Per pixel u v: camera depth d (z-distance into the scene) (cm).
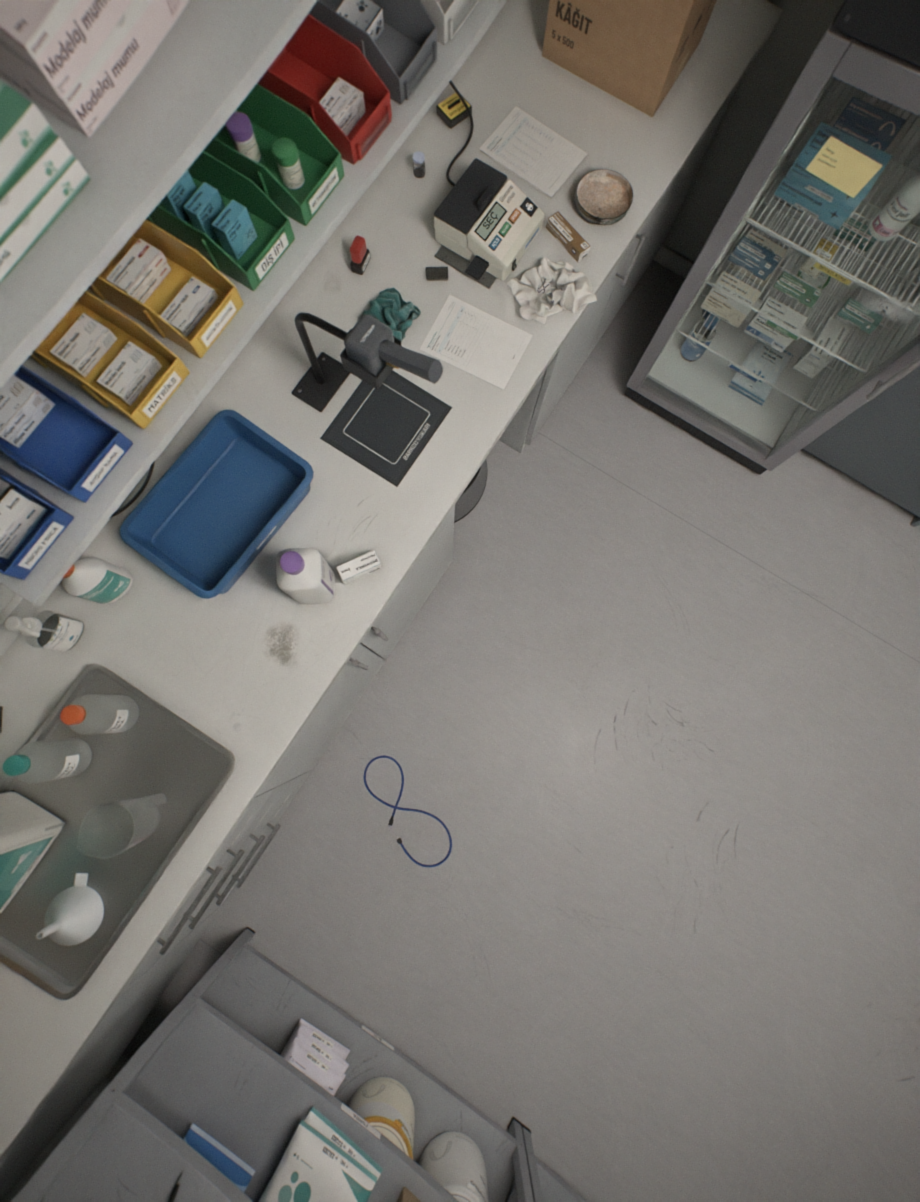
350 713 224.5
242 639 138.7
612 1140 204.3
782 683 230.6
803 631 234.1
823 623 234.9
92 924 126.4
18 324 68.5
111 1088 128.7
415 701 225.8
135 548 132.4
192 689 136.6
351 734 223.2
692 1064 208.5
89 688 135.8
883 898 218.9
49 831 125.4
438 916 213.9
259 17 75.8
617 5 148.5
